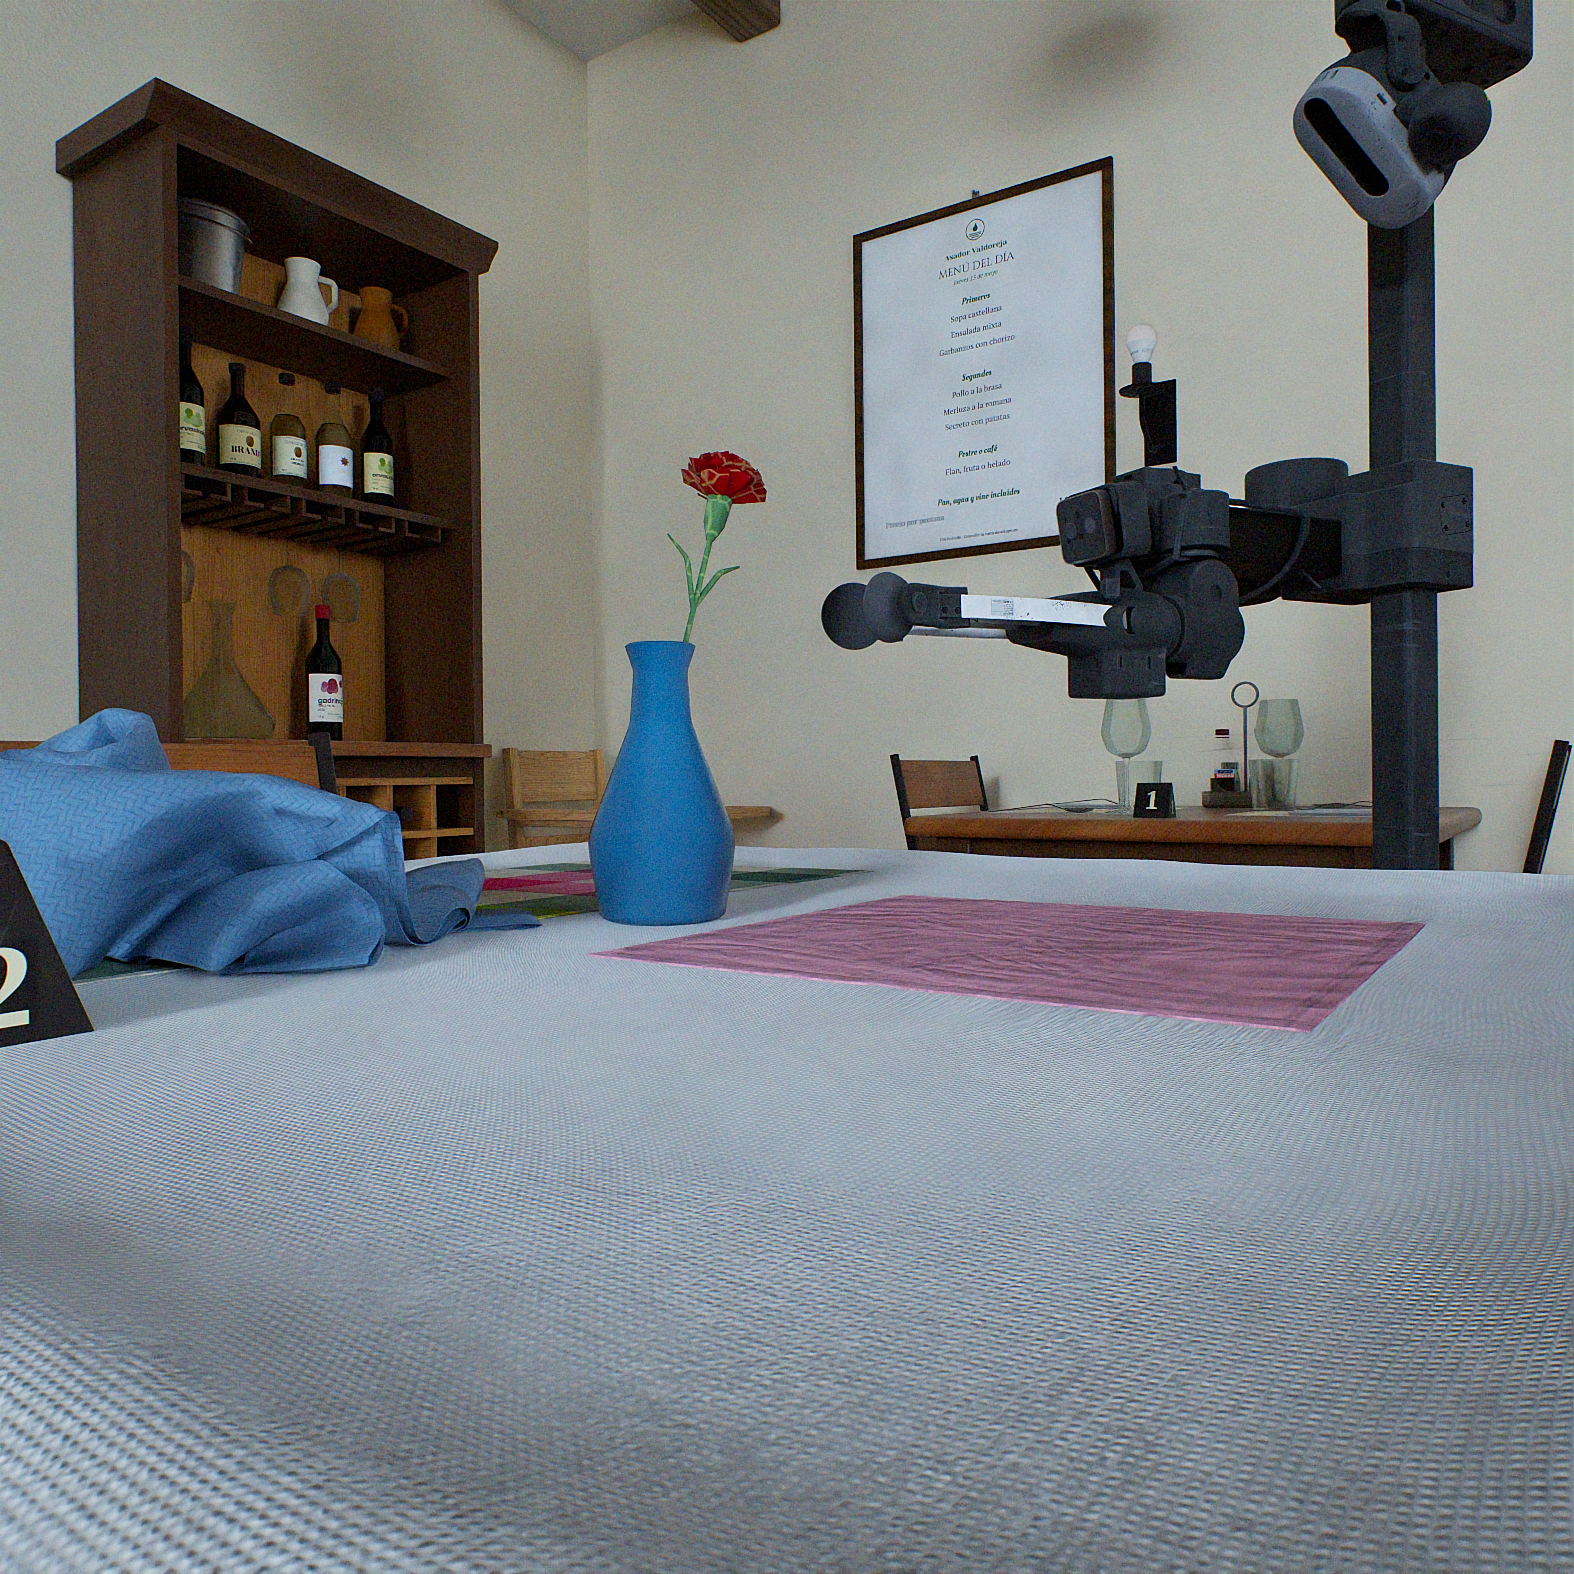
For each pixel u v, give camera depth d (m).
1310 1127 0.227
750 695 3.210
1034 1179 0.199
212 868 0.448
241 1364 0.126
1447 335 2.273
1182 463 2.557
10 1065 0.288
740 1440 0.121
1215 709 2.523
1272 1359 0.135
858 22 3.002
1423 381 0.953
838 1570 0.094
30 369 2.261
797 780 3.127
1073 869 0.820
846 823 3.042
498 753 3.225
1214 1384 0.130
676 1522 0.101
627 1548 0.094
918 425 2.907
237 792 0.413
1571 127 2.159
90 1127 0.235
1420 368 0.952
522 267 3.308
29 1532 0.097
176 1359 0.124
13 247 2.238
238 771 0.941
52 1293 0.139
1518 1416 0.114
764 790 3.187
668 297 3.360
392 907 0.454
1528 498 2.202
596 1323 0.148
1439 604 2.285
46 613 2.282
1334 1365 0.133
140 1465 0.102
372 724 2.864
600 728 3.521
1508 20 0.886
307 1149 0.220
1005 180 2.781
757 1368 0.136
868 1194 0.193
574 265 3.478
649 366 3.402
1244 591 1.003
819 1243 0.173
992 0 2.796
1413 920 0.539
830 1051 0.294
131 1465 0.102
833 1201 0.190
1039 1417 0.123
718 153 3.256
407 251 2.603
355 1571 0.088
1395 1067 0.272
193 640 2.498
